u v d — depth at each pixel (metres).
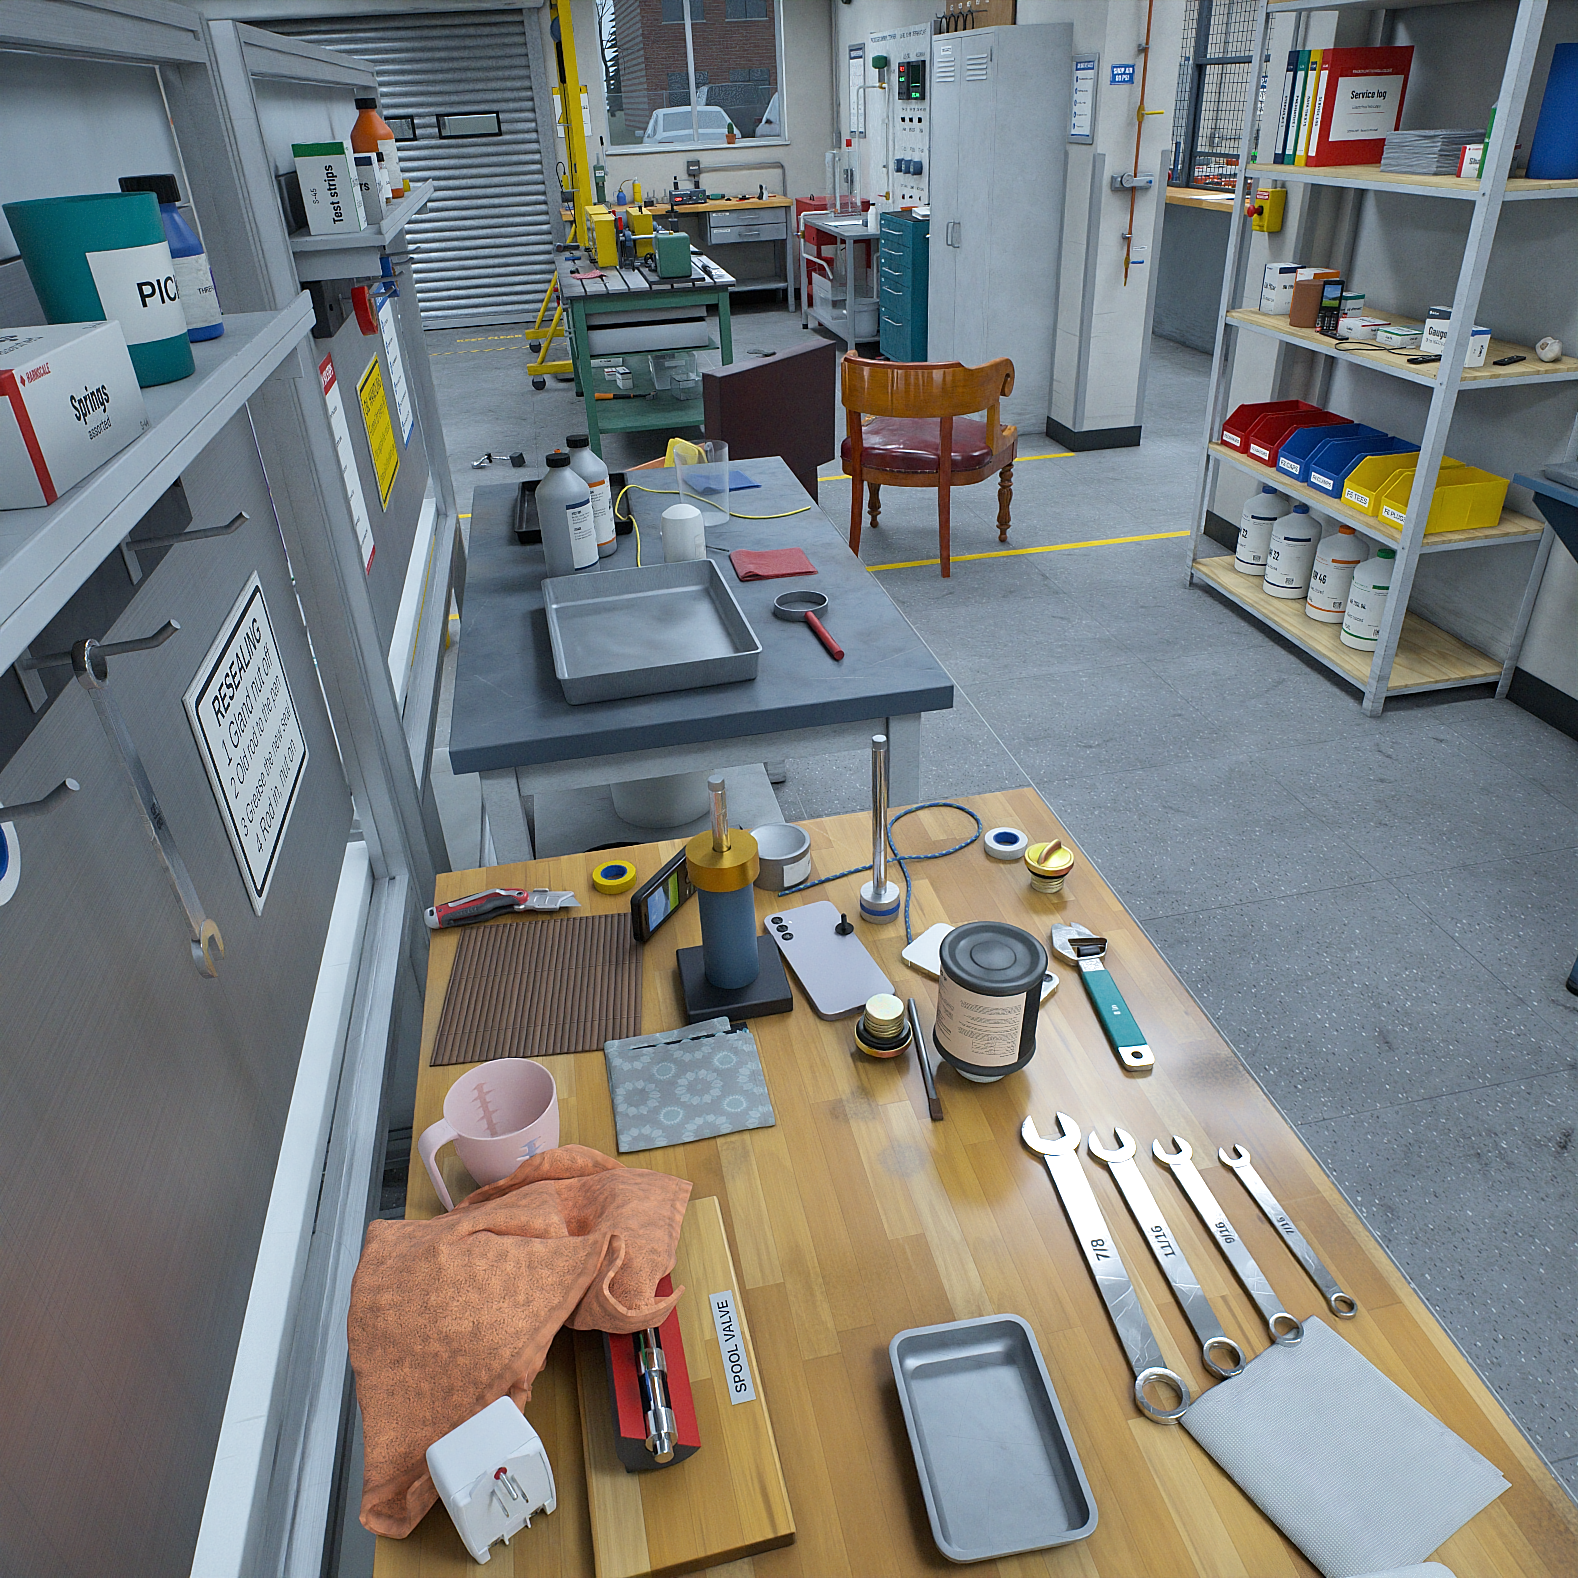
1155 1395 0.774
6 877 0.453
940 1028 1.006
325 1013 1.189
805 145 9.798
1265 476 3.684
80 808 0.668
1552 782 3.005
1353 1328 0.809
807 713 1.677
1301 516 3.785
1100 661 3.739
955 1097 1.011
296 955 1.061
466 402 7.403
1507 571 3.335
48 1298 0.558
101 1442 0.587
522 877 1.326
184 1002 0.782
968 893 1.264
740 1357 0.794
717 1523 0.701
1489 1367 1.668
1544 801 2.930
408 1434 0.755
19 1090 0.560
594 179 9.612
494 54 8.996
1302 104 3.372
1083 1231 0.881
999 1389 0.782
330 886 1.222
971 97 5.559
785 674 1.755
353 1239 0.982
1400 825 2.867
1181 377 7.147
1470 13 3.171
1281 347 4.046
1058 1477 0.729
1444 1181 1.951
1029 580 4.365
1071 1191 0.913
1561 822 2.847
